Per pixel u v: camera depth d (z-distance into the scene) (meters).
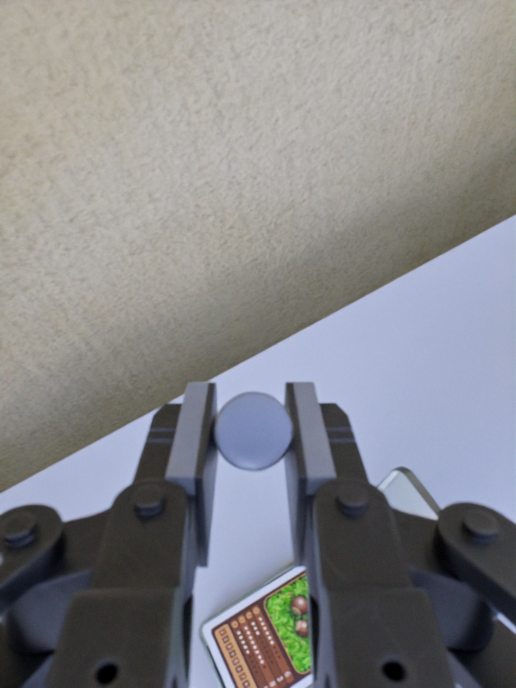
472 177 0.739
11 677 0.074
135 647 0.053
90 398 0.647
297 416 0.105
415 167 0.650
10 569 0.068
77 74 0.363
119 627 0.055
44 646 0.077
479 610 0.074
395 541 0.073
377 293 0.489
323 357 0.460
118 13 0.348
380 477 0.397
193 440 0.097
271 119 0.479
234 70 0.424
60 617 0.075
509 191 0.829
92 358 0.594
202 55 0.400
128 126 0.411
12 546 0.072
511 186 0.820
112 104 0.391
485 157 0.718
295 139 0.513
